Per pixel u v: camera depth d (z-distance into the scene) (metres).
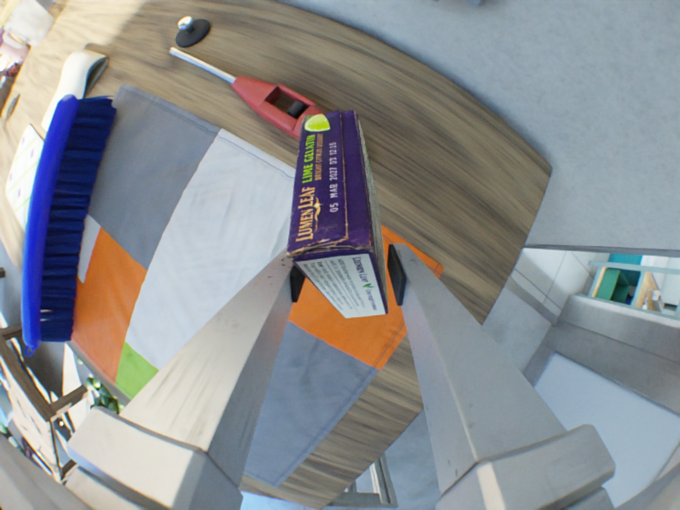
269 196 0.229
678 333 0.376
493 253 0.239
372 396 0.240
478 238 0.238
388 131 0.231
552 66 0.146
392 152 0.232
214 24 0.218
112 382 0.228
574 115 0.173
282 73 0.225
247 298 0.068
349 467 0.243
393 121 0.231
